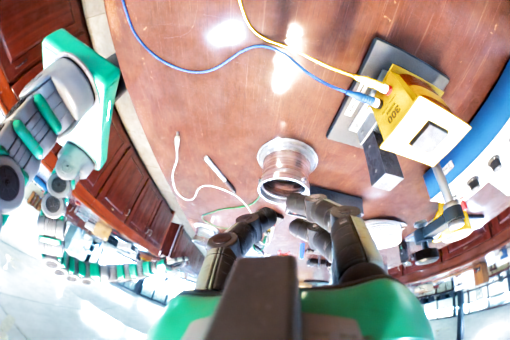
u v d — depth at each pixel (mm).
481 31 107
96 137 498
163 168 500
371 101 177
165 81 285
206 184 519
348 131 280
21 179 182
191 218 772
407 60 175
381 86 162
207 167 454
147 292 7233
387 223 480
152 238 2630
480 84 159
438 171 171
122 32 219
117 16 197
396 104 152
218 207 623
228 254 98
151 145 429
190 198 614
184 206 682
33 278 2371
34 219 3939
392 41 176
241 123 331
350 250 66
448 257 1214
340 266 64
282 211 560
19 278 1771
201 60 250
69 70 272
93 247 7085
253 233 132
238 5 185
